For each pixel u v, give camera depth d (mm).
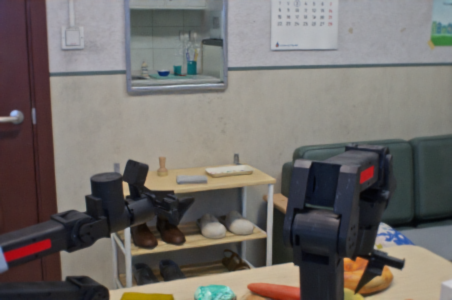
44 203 2493
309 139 2902
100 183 1165
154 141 2627
